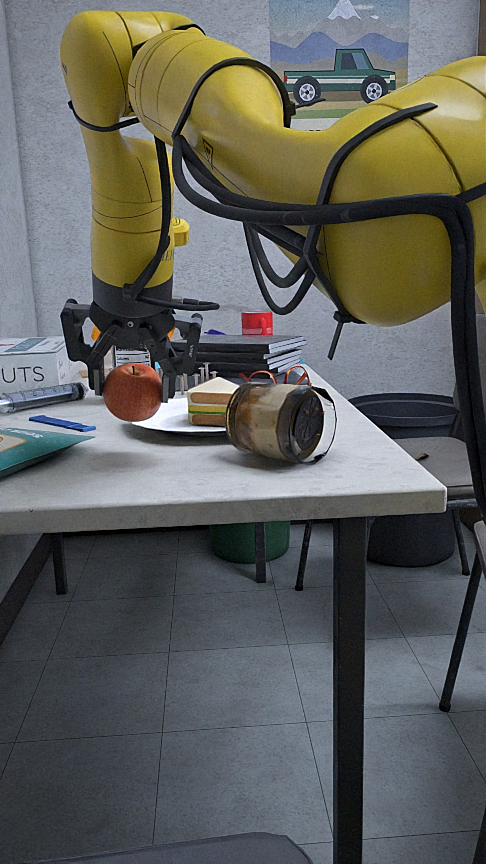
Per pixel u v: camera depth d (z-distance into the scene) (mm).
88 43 459
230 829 1149
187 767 1296
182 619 1850
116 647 1721
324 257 287
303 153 273
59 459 742
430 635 1731
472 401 282
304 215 264
